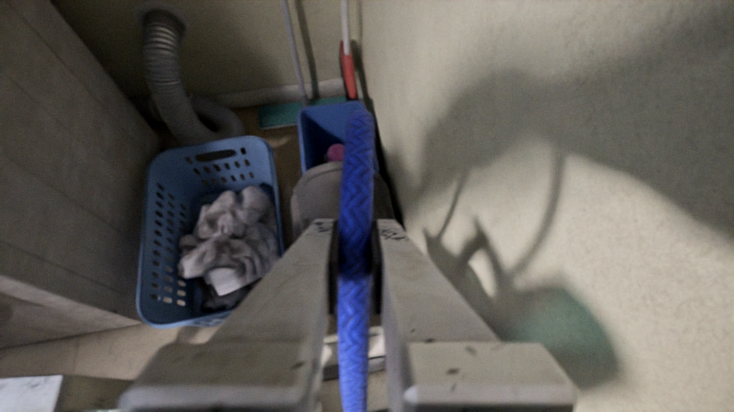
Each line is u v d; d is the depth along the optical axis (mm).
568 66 253
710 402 187
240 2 1256
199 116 1493
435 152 602
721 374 179
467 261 525
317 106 1214
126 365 1182
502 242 400
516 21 308
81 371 1175
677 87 179
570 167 267
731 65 155
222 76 1506
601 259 249
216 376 53
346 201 123
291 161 1524
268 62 1484
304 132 1240
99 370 1176
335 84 1627
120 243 1155
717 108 162
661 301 207
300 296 81
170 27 1218
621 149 218
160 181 1247
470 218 487
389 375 83
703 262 179
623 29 204
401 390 55
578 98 248
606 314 253
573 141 259
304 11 1322
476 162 438
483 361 57
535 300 347
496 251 419
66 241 932
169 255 1197
